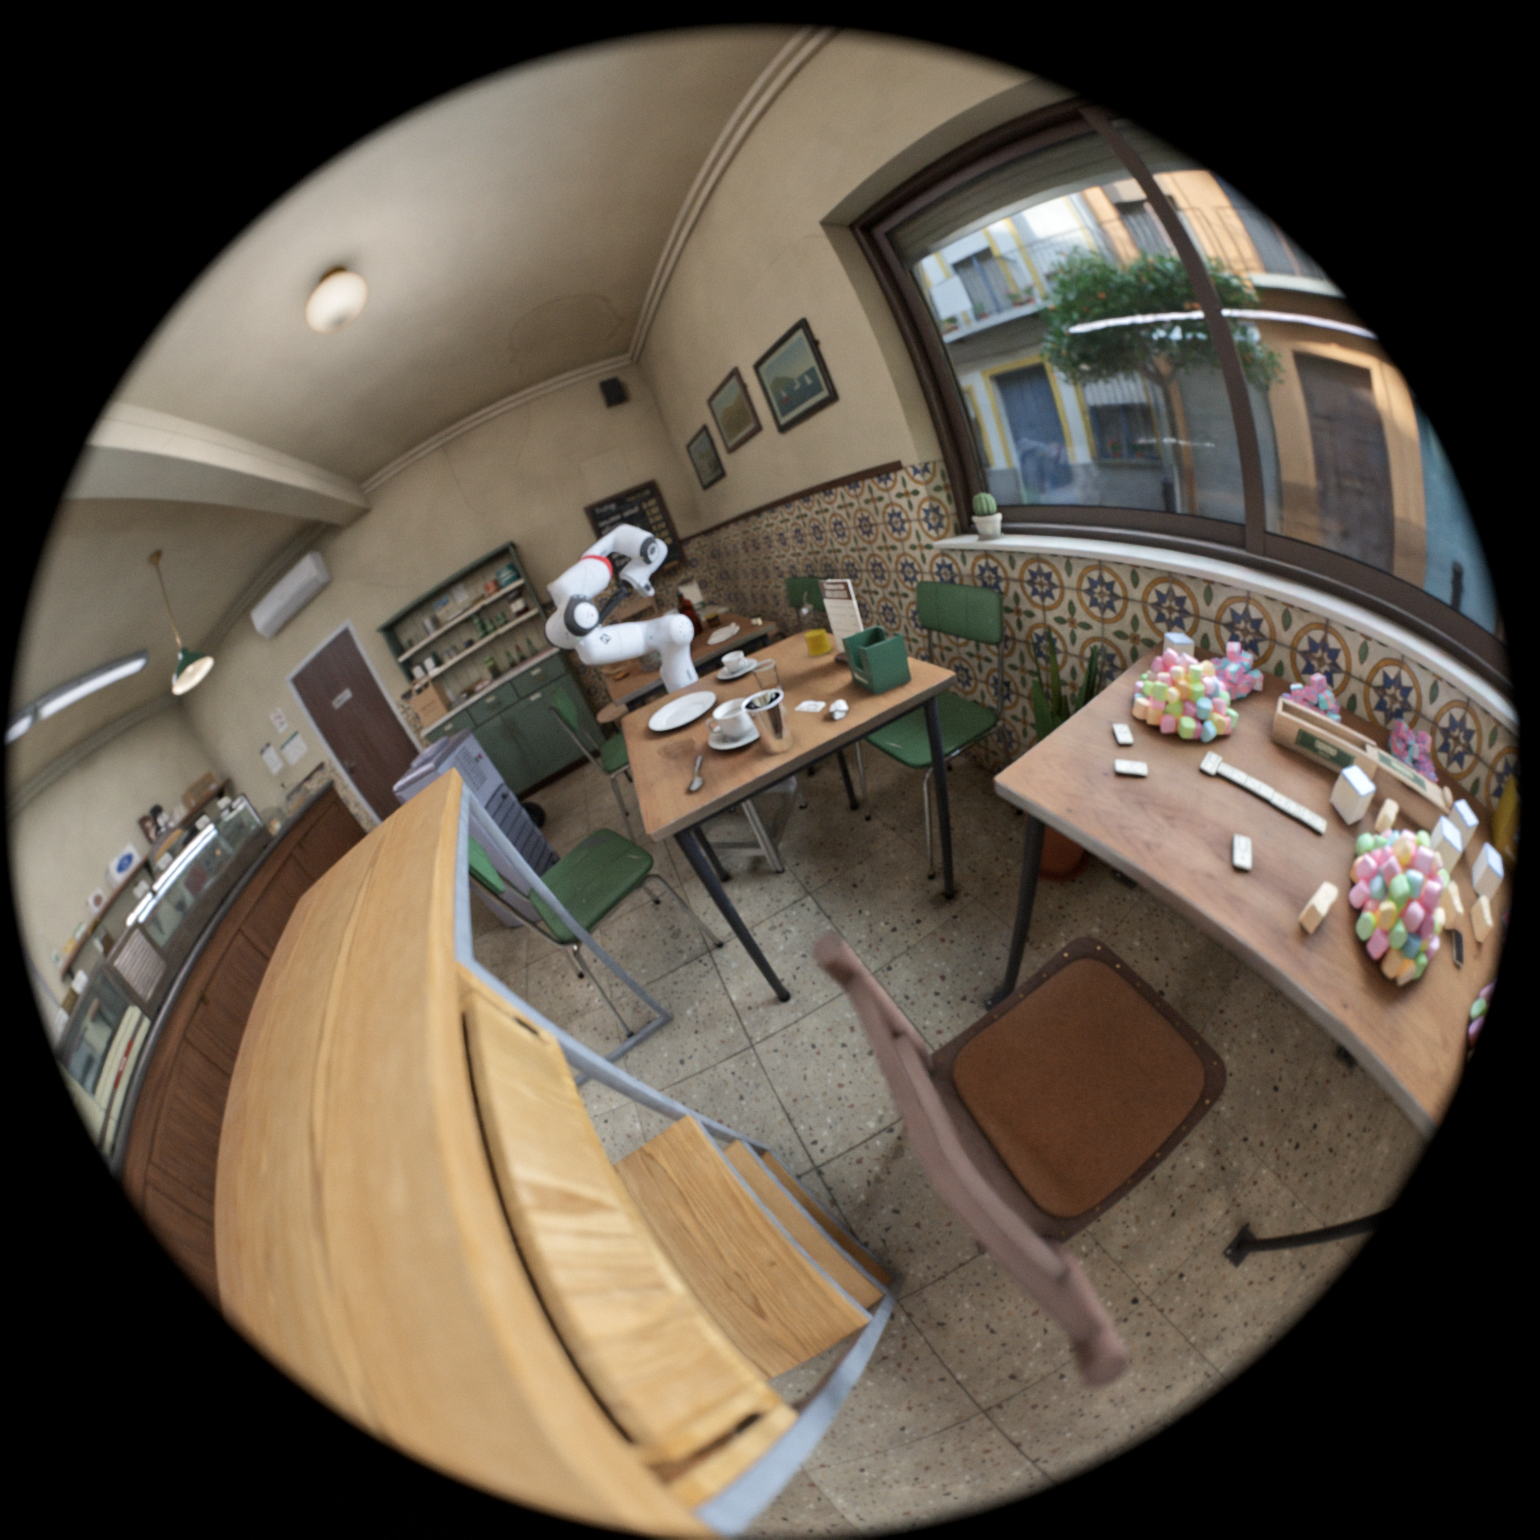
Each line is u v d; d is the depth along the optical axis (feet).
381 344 2.404
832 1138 2.656
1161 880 1.092
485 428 6.919
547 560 9.173
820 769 6.816
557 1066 1.087
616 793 6.106
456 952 1.038
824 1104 2.919
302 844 4.441
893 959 3.835
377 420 4.204
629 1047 3.829
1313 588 1.019
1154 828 1.255
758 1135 2.839
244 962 2.442
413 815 1.924
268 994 0.967
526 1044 1.020
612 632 3.822
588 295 4.119
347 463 4.716
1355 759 0.672
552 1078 0.996
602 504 9.028
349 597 7.128
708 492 8.876
